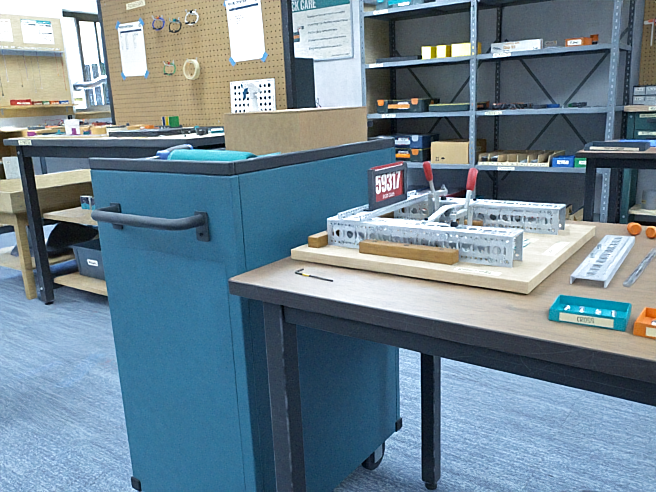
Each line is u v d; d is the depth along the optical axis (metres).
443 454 1.726
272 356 0.994
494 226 1.132
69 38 6.039
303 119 1.250
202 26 2.940
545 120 4.385
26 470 1.742
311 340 1.270
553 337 0.675
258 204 1.090
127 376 1.355
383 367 1.544
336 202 1.292
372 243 0.983
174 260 1.161
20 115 5.585
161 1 3.069
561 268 0.936
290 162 1.151
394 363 1.591
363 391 1.473
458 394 2.069
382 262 0.944
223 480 1.227
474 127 4.198
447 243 0.931
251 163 1.063
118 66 3.387
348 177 1.320
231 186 1.029
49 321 2.987
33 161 5.746
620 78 4.039
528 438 1.786
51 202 3.362
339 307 0.834
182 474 1.311
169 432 1.305
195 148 2.328
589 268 0.889
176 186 1.111
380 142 1.415
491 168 4.196
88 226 4.251
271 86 2.627
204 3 2.899
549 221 1.069
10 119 5.530
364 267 0.966
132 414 1.378
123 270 1.271
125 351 1.337
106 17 3.353
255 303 1.111
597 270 0.878
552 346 0.665
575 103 3.900
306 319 0.941
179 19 3.022
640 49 3.933
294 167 1.163
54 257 3.549
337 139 1.374
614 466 1.635
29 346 2.676
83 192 3.516
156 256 1.192
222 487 1.234
